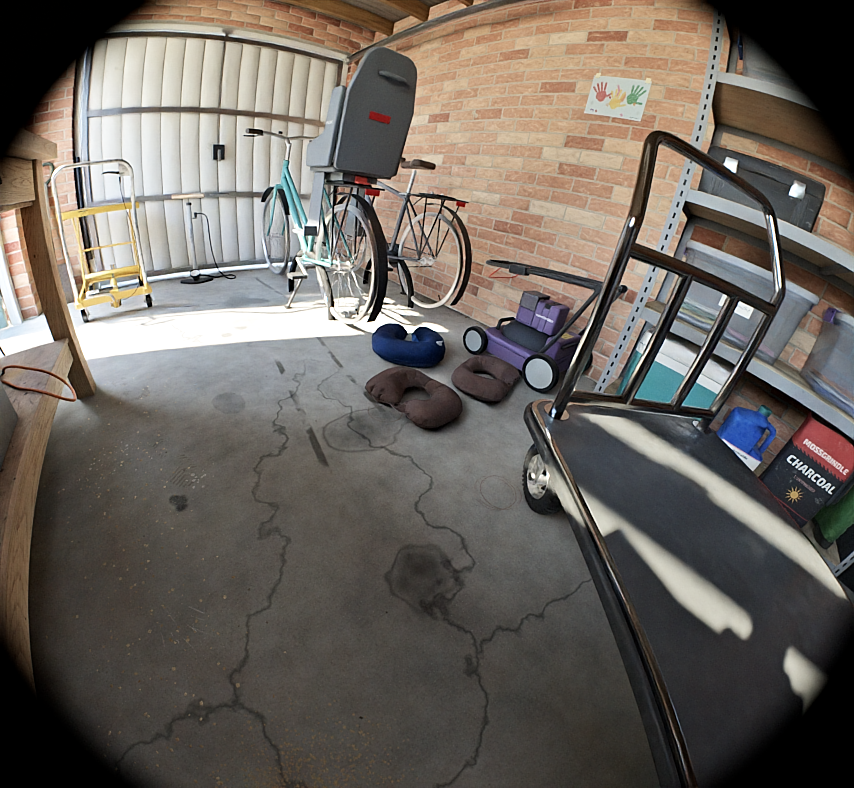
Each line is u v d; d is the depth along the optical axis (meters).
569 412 0.731
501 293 1.907
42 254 0.574
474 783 0.323
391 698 0.429
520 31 1.178
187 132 1.636
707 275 0.516
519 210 1.640
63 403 0.808
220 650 0.431
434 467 0.913
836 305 0.692
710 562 0.405
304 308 1.834
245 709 0.364
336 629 0.513
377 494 0.799
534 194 1.538
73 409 0.800
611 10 0.825
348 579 0.600
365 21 1.590
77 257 1.511
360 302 2.070
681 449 0.675
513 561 0.691
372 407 1.109
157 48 1.118
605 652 0.520
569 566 0.693
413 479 0.862
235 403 1.000
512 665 0.496
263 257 2.581
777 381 0.697
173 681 0.361
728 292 0.535
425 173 2.047
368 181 1.233
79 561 0.458
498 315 1.973
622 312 1.403
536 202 1.547
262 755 0.312
